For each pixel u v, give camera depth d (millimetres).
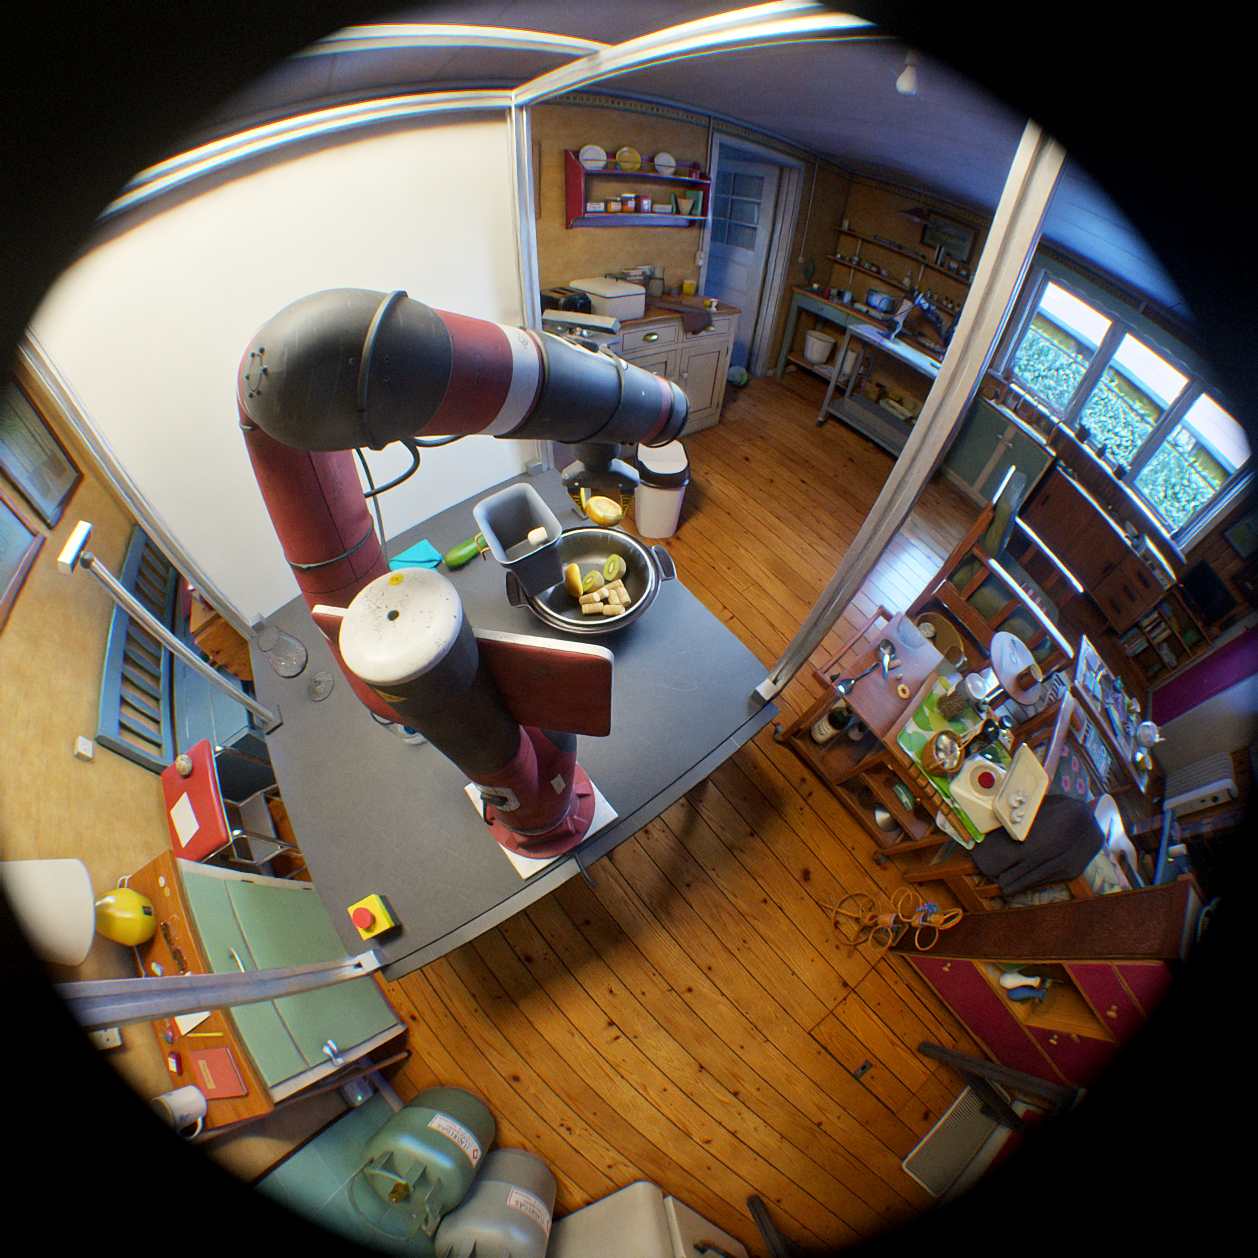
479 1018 985
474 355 215
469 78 588
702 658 930
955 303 1863
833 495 2337
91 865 374
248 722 1061
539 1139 711
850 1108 705
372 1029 746
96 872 378
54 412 485
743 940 1154
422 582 246
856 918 1108
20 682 335
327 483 324
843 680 1099
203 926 485
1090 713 1087
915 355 1920
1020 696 1109
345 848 682
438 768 787
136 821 611
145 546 1144
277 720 804
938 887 1175
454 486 1142
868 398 2730
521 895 669
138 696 857
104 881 389
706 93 811
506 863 697
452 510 1177
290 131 214
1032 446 1784
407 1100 744
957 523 2310
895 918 906
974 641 1793
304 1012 578
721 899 1237
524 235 660
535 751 488
